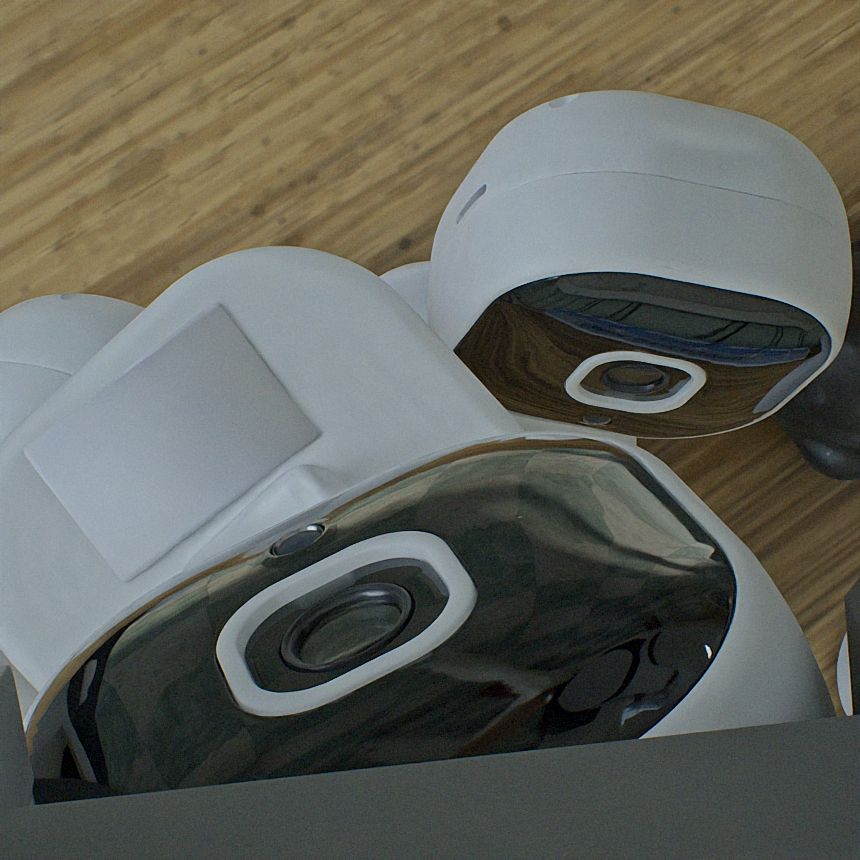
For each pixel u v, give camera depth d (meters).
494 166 0.399
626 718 0.181
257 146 0.478
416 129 0.488
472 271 0.398
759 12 0.510
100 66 0.467
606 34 0.500
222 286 0.283
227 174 0.476
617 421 0.427
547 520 0.205
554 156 0.391
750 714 0.184
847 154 0.519
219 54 0.474
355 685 0.192
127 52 0.468
